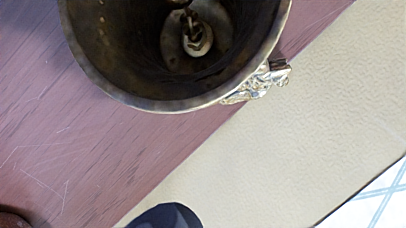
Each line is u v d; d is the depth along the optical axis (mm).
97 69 185
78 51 186
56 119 274
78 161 304
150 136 313
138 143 313
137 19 218
